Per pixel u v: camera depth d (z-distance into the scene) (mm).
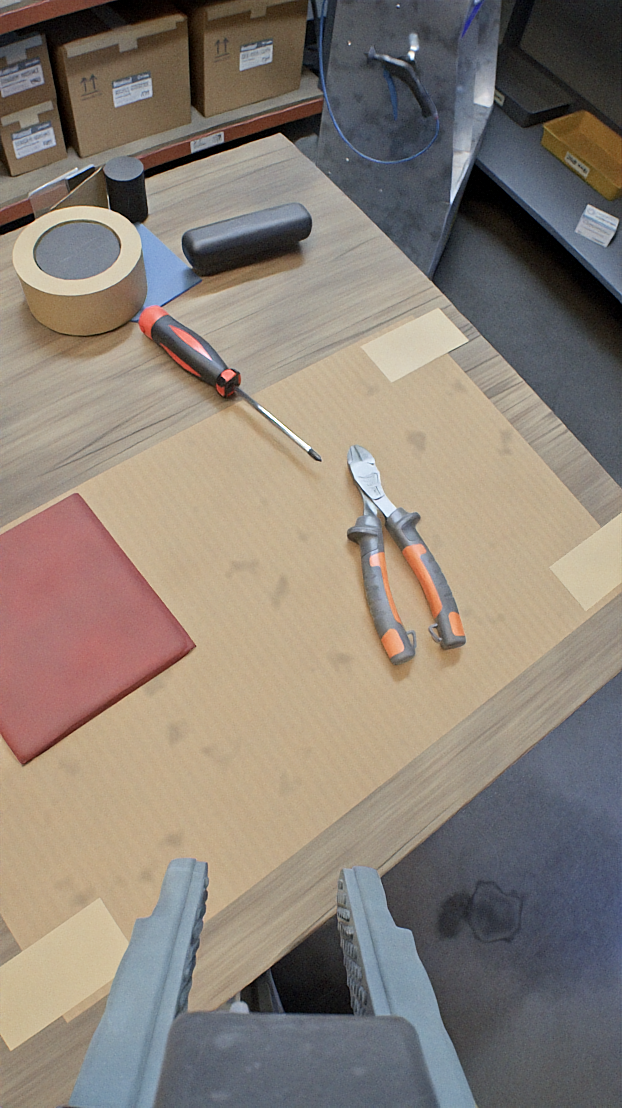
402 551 520
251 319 593
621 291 1601
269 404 562
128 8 1416
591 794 1365
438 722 486
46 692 447
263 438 549
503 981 1213
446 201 1320
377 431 568
